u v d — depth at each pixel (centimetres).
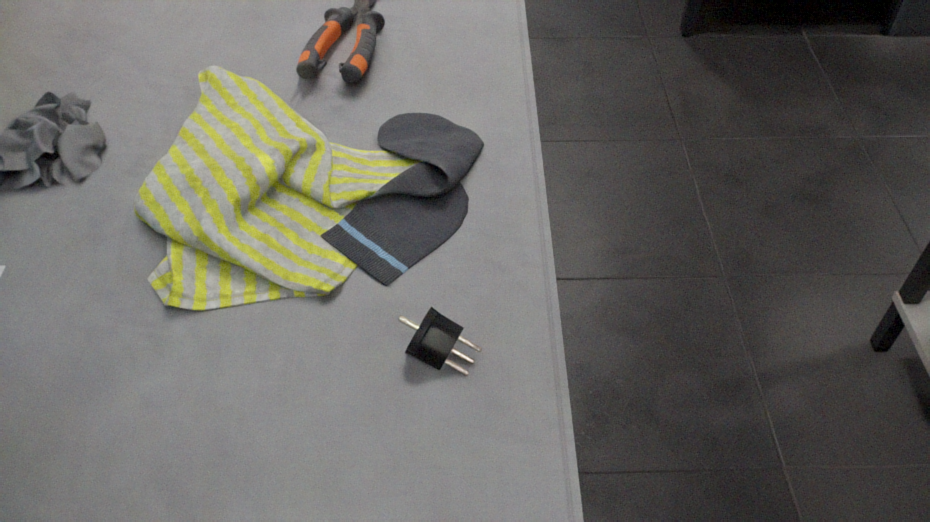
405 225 69.4
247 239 66.0
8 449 55.6
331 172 71.0
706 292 176.3
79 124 75.8
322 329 62.6
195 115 76.6
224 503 53.3
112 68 84.0
